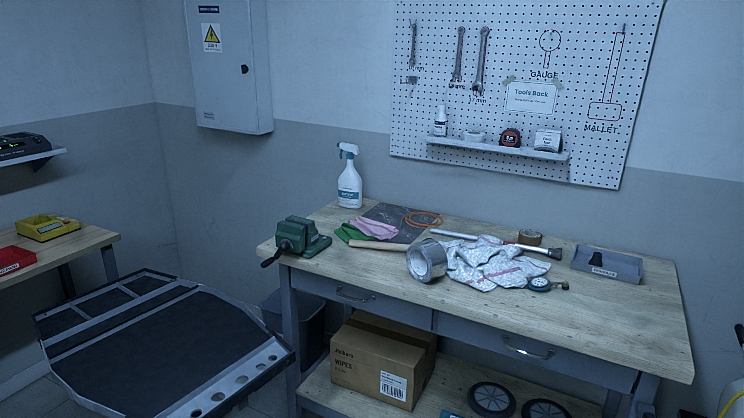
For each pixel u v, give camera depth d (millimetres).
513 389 1905
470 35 1630
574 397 1871
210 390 1222
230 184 2466
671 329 1222
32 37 1945
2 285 1596
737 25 1310
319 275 1594
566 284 1378
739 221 1464
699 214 1508
